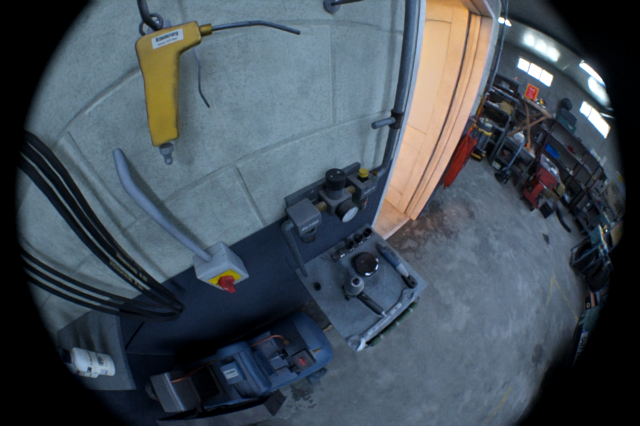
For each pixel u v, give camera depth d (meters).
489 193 2.076
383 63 0.293
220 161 0.254
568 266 0.854
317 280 0.687
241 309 0.713
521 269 1.216
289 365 0.628
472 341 0.914
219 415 0.233
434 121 1.105
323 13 0.172
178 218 0.261
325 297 0.638
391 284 0.651
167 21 0.081
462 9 0.413
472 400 0.467
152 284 0.231
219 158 0.250
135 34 0.066
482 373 0.638
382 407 0.694
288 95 0.248
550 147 1.689
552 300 0.731
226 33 0.137
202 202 0.277
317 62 0.231
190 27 0.081
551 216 1.563
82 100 0.058
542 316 0.691
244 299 0.652
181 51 0.093
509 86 2.191
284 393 0.837
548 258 1.134
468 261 1.471
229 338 1.038
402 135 0.520
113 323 0.166
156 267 0.280
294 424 0.619
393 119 0.354
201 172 0.243
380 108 0.383
